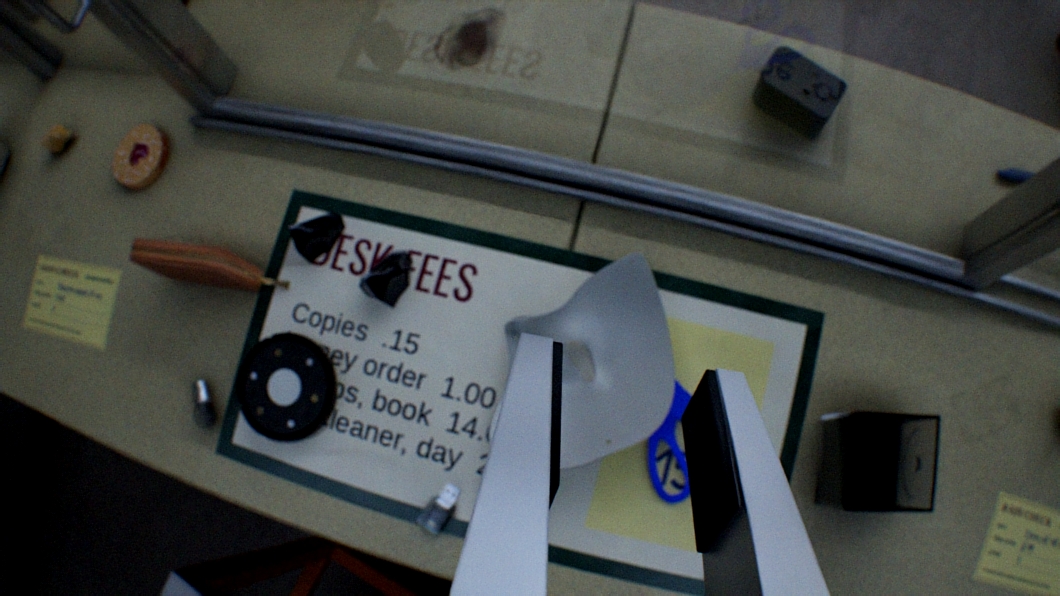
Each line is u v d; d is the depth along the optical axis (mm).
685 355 598
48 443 1589
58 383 638
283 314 632
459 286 625
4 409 1404
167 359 633
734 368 592
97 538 1549
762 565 98
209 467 608
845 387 581
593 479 583
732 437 119
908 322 588
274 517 596
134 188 671
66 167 692
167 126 688
